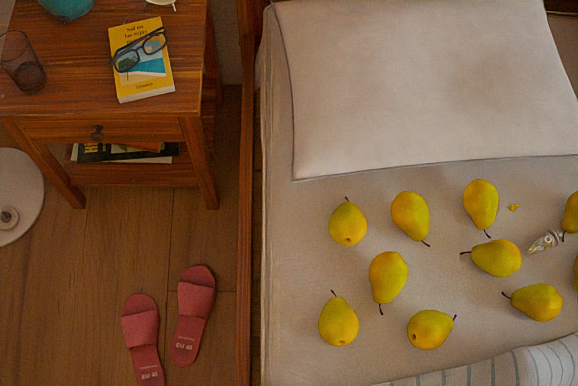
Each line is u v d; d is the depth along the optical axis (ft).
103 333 5.086
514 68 3.609
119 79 3.798
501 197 3.708
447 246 3.587
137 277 5.289
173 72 3.895
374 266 3.350
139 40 3.820
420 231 3.491
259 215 4.392
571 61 4.129
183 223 5.489
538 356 2.958
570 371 3.074
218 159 5.743
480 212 3.487
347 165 3.509
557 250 3.554
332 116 3.532
